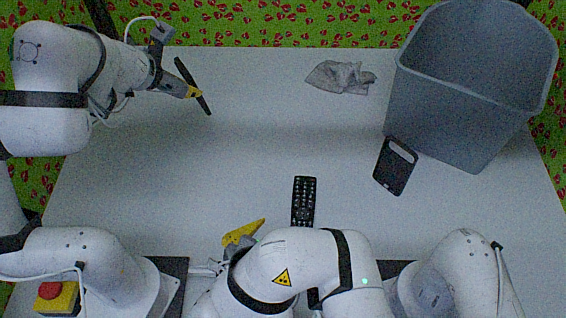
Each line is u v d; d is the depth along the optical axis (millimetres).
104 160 1013
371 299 459
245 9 1153
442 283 610
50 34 467
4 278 503
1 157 481
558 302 814
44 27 467
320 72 1190
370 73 1169
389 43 1244
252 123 1083
